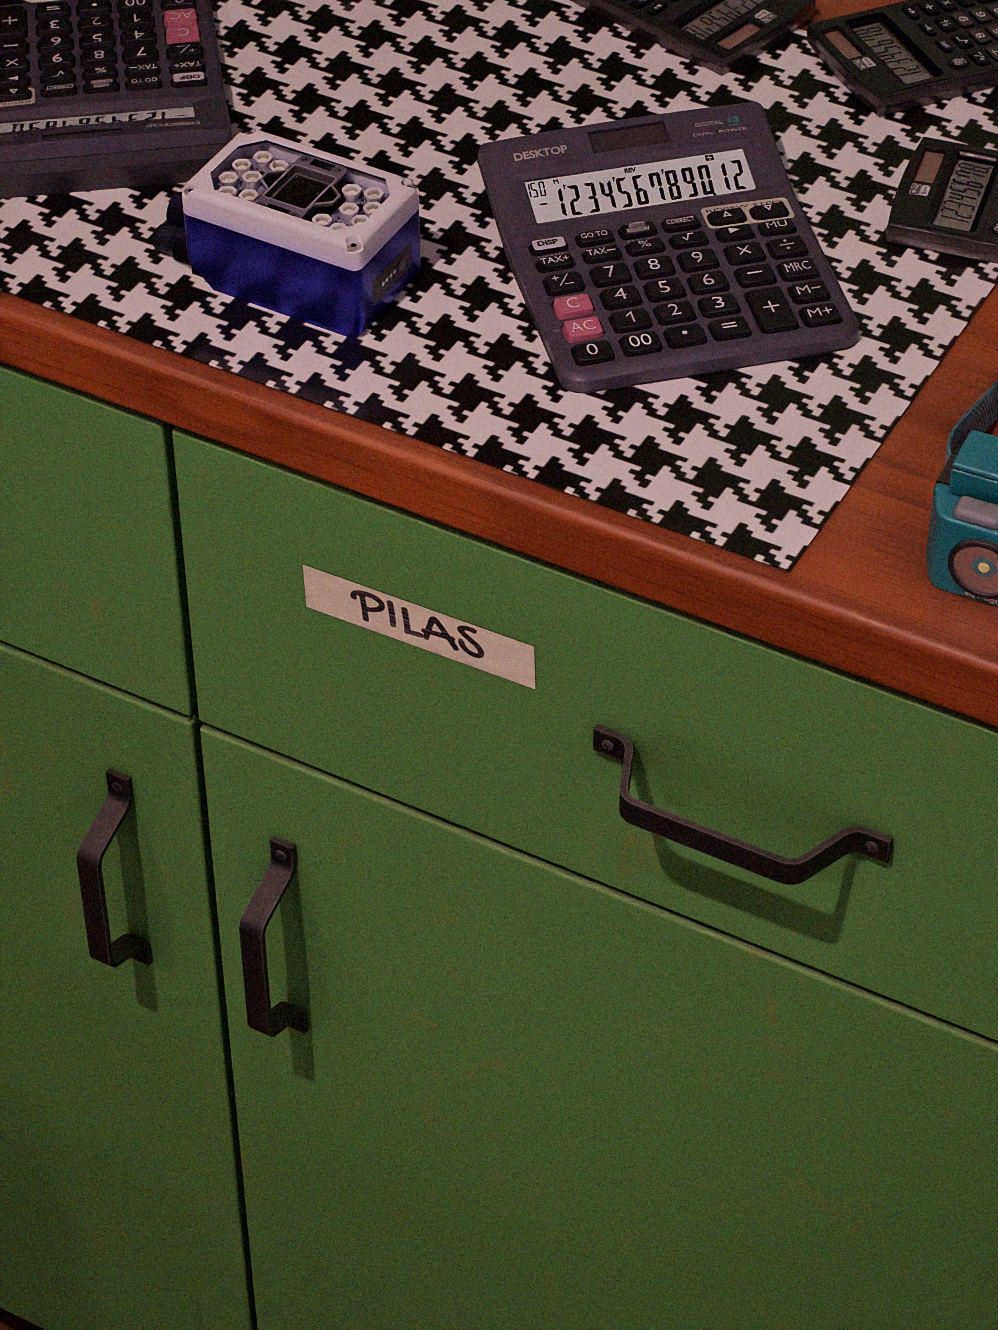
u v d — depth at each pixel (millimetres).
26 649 1521
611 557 1280
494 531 1304
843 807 1310
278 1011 1583
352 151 1446
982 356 1345
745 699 1299
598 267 1362
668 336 1334
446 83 1484
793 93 1477
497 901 1463
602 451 1301
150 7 1509
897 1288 1497
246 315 1364
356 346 1349
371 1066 1597
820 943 1370
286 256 1341
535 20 1520
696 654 1296
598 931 1440
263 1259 1768
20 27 1495
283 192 1354
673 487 1285
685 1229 1552
